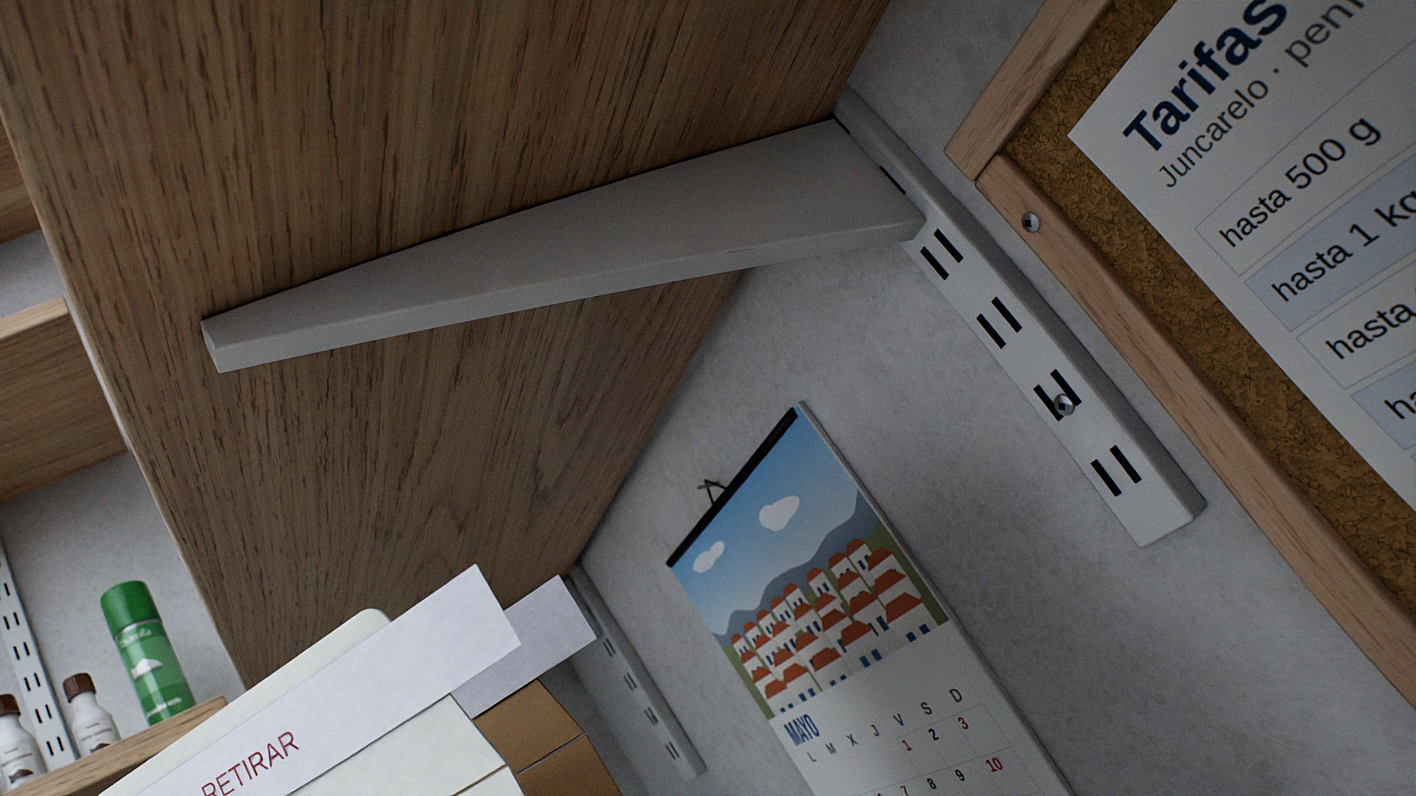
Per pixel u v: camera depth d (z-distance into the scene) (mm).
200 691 799
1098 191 245
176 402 266
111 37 156
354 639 223
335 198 229
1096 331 274
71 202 183
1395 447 196
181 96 176
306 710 223
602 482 571
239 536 365
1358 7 172
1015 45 245
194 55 170
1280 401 217
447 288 256
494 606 210
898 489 390
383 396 331
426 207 252
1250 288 214
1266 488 225
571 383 412
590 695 855
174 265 217
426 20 194
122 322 224
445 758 208
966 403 337
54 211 182
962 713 395
